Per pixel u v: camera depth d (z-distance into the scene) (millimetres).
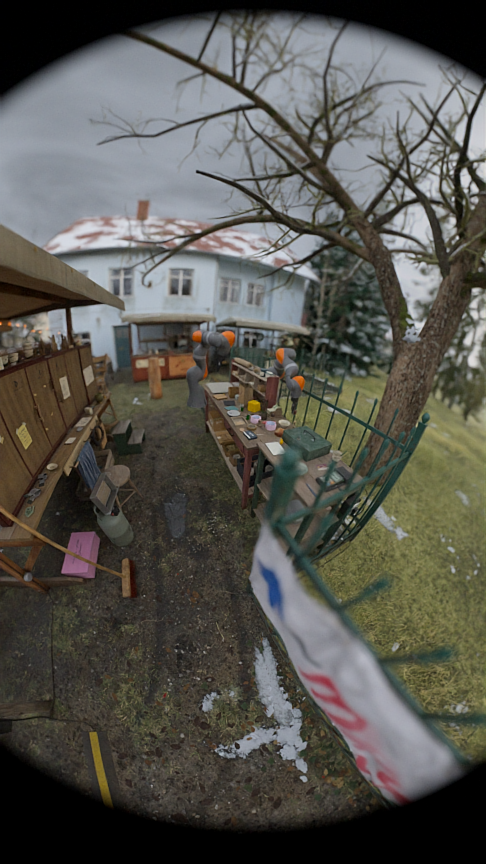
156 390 4255
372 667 147
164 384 5505
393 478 1142
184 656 640
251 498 2007
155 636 713
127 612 801
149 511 1657
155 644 665
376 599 964
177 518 1651
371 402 5938
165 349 6929
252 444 1471
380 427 2138
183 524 1602
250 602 1040
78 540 1052
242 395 2081
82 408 1724
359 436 3536
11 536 441
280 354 1814
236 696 455
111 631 646
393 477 1142
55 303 1420
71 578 792
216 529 1608
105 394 2266
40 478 767
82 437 1338
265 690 493
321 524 369
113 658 496
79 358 1646
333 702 185
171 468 2289
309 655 266
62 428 1257
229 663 641
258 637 811
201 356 1767
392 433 1996
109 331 6095
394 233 1647
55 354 1123
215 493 2018
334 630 239
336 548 1413
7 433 592
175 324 5107
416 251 2125
